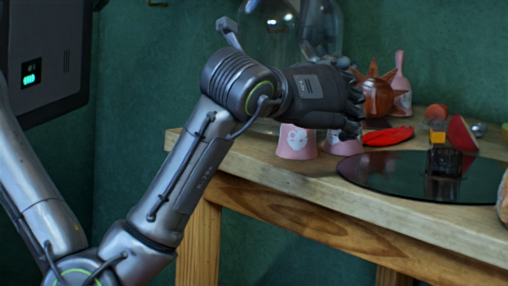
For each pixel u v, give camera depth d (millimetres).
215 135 1659
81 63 2142
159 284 3136
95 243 3325
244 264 2893
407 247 1793
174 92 3023
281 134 1997
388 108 2225
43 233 1695
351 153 2021
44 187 1714
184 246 2150
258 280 2863
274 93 1682
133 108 3149
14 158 1705
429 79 2443
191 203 1691
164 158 3075
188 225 2137
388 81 2239
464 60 2375
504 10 2296
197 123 1663
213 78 1658
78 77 2134
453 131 2082
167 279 3111
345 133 1864
